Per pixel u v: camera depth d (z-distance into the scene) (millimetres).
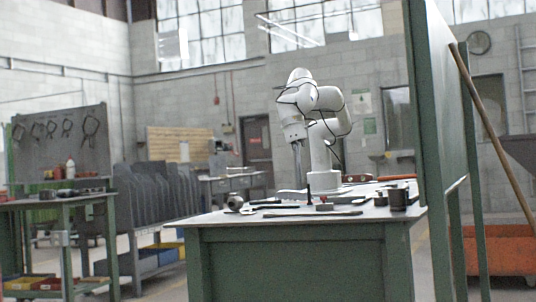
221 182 6182
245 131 14228
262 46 13868
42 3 12600
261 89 13883
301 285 1529
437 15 1930
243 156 14134
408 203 1563
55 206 4094
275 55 9623
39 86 12310
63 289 3999
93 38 14062
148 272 4919
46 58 12568
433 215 1331
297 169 9480
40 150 4844
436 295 1329
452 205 2634
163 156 6496
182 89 14765
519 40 8136
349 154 9125
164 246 5864
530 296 3805
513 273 3954
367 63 9003
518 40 8072
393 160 8849
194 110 14627
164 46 14627
